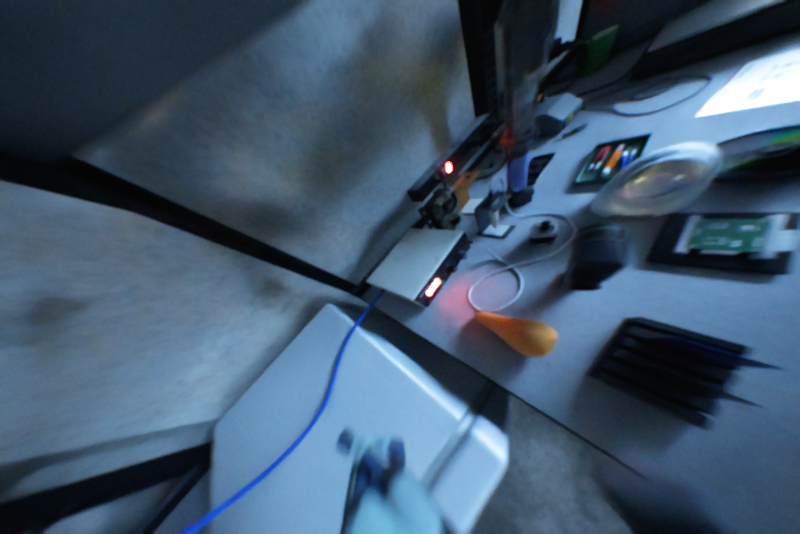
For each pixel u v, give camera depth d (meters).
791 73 0.308
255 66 0.310
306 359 0.437
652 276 0.249
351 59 0.390
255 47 0.301
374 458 0.115
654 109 0.403
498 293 0.339
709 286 0.219
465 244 0.394
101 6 0.107
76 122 0.154
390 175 0.579
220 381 0.506
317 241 0.515
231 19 0.179
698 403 0.167
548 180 0.435
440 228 0.473
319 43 0.348
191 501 0.409
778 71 0.320
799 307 0.182
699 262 0.229
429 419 0.249
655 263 0.255
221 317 0.439
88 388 0.345
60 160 0.174
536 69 0.225
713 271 0.224
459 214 0.472
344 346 0.394
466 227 0.481
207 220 0.267
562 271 0.307
